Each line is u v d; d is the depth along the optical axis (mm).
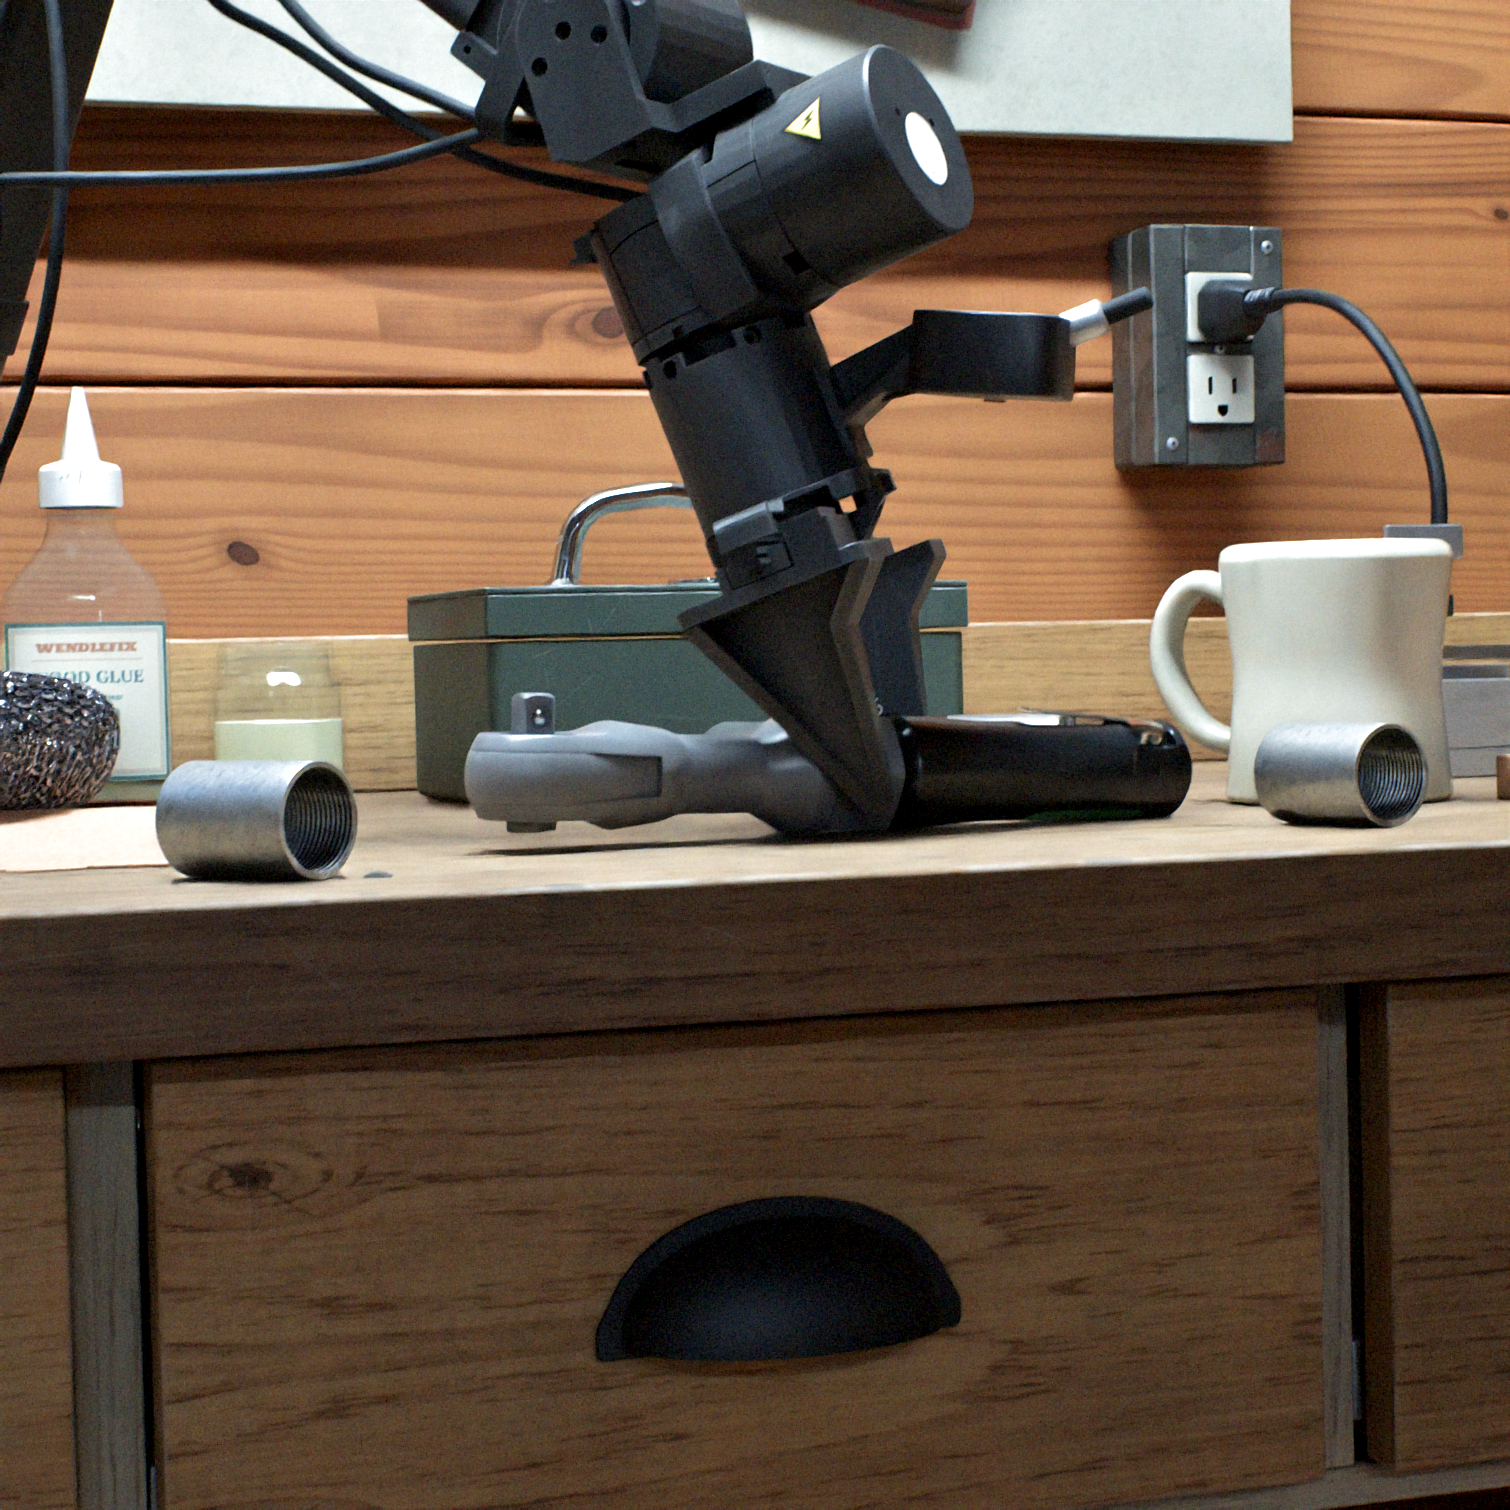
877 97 925
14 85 1099
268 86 1344
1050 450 1504
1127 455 1496
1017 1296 861
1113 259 1504
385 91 1361
